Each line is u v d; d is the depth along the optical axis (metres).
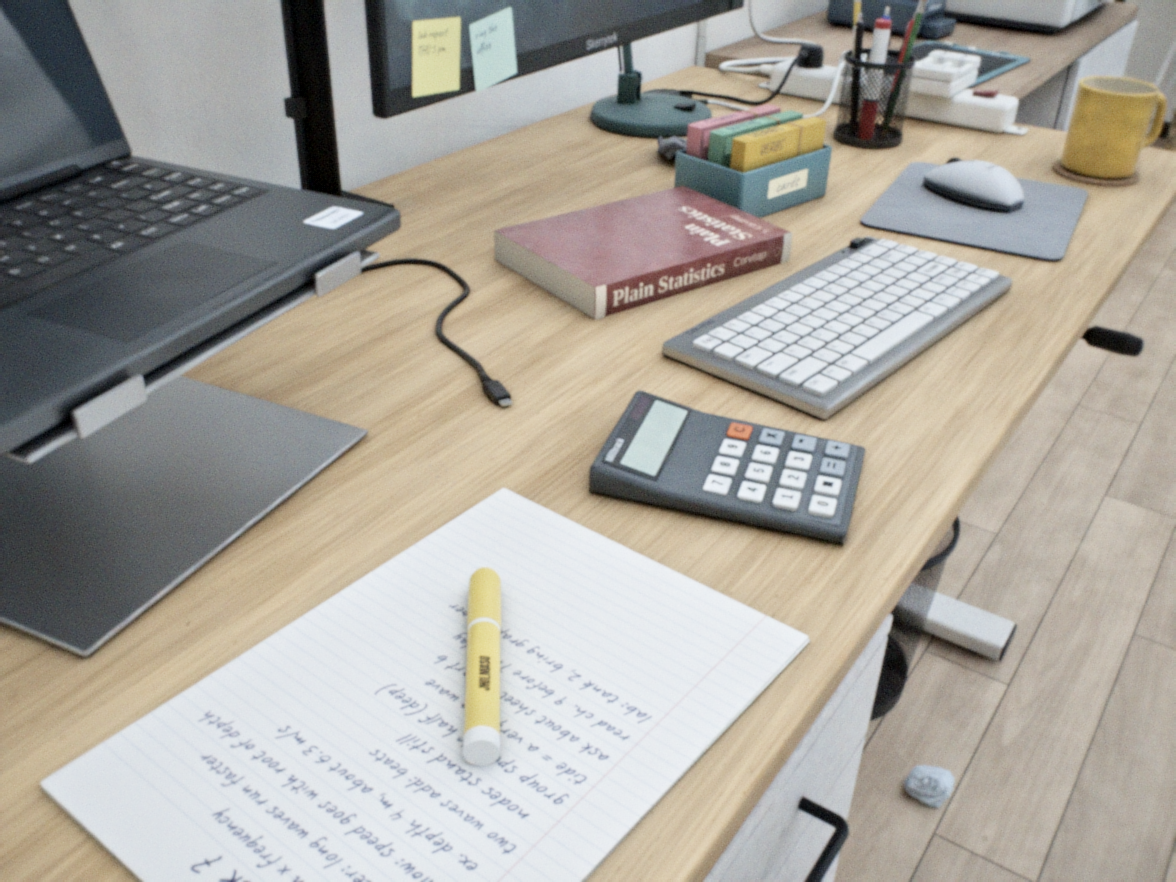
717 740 0.513
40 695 0.525
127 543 0.617
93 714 0.516
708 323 0.861
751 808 0.502
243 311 0.572
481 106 1.344
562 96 1.476
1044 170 1.256
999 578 1.815
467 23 0.806
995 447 0.749
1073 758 1.489
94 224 0.642
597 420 0.756
